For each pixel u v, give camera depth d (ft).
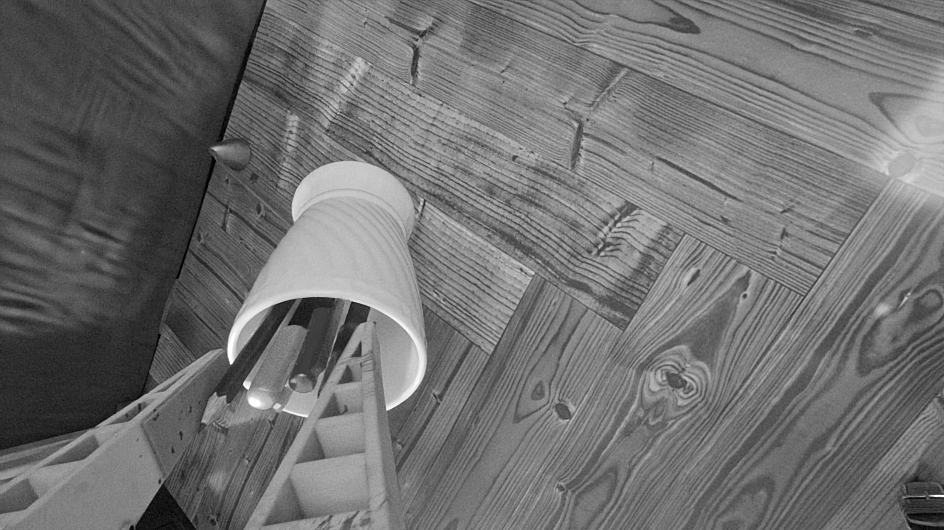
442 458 1.439
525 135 1.285
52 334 1.816
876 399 0.953
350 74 1.564
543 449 1.287
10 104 1.412
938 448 0.911
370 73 1.525
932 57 0.899
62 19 1.398
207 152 1.888
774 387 1.034
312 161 1.654
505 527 1.346
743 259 1.054
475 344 1.375
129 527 0.396
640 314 1.160
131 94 1.613
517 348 1.314
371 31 1.518
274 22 1.723
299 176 1.686
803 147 0.997
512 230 1.311
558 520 1.272
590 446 1.226
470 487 1.396
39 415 1.919
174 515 2.418
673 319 1.125
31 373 1.816
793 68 1.002
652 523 1.160
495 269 1.338
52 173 1.561
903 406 0.934
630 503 1.183
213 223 1.918
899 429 0.937
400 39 1.467
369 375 0.433
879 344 0.948
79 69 1.483
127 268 1.879
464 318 1.389
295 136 1.689
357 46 1.547
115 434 0.417
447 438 1.428
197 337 1.989
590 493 1.230
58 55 1.432
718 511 1.092
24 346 1.764
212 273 1.931
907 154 0.920
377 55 1.510
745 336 1.057
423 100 1.434
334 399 0.416
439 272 1.425
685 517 1.125
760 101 1.031
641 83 1.143
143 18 1.531
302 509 0.322
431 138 1.425
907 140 0.920
